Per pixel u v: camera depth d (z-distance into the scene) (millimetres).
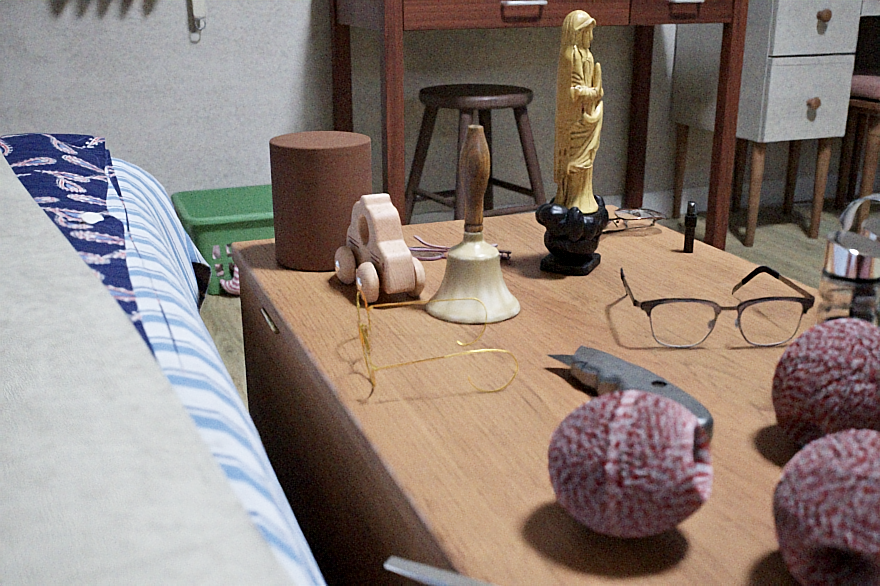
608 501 470
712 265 970
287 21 2472
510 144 2808
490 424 632
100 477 362
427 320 819
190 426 423
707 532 511
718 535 508
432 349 757
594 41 2808
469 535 508
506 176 2834
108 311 534
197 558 326
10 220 730
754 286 906
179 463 389
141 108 2405
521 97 2382
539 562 485
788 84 2556
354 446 663
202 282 1248
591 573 476
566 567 481
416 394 677
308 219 933
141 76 2383
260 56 2473
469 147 795
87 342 494
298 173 920
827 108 2628
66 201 827
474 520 522
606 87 2868
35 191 850
